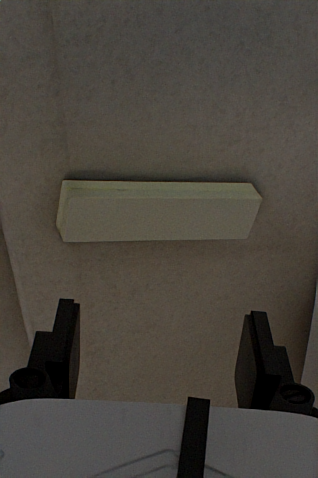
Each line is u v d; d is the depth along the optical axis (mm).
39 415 170
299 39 304
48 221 333
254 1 284
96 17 268
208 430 170
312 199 381
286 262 414
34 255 347
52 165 310
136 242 364
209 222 346
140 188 327
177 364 457
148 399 478
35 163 307
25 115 288
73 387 233
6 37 262
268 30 296
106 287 382
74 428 167
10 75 274
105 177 326
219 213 344
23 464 157
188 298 411
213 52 295
